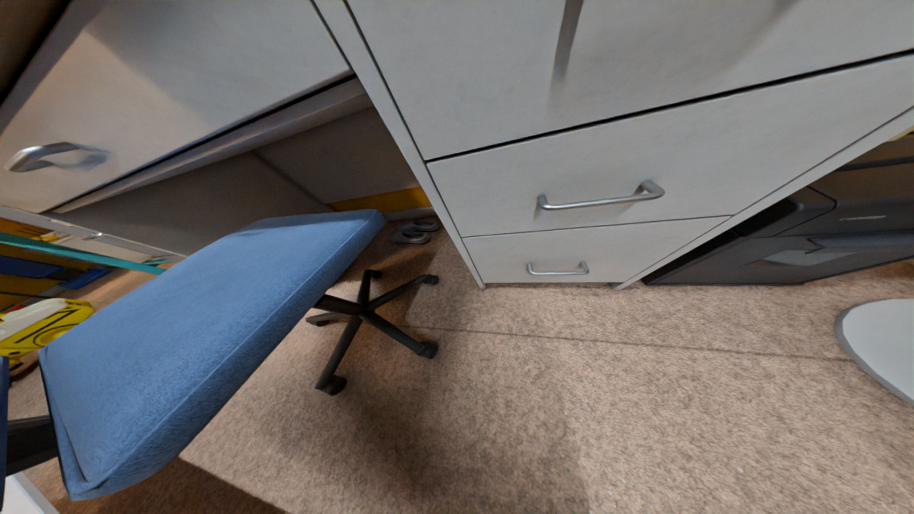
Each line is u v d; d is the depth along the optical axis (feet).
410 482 1.145
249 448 1.500
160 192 1.805
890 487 0.788
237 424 1.660
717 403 1.064
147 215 1.729
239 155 2.377
